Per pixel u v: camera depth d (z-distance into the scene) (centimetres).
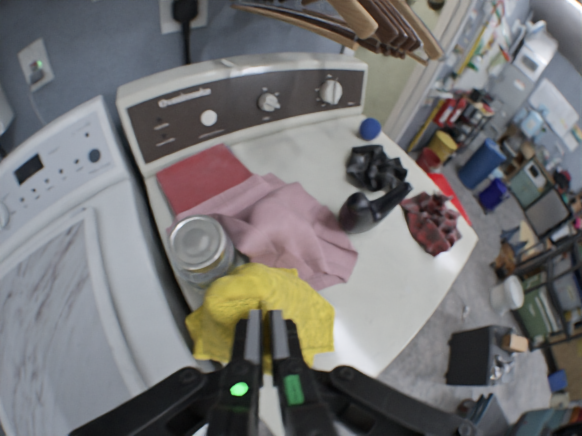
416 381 103.3
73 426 10.4
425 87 120.1
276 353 7.6
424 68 110.6
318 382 6.6
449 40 83.9
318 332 28.3
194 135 39.9
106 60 27.2
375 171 48.2
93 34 19.8
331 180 46.9
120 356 20.5
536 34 64.8
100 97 26.3
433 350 115.5
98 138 29.1
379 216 37.8
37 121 22.4
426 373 106.5
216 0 31.2
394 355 30.1
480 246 174.6
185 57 39.2
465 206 200.5
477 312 135.4
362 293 35.0
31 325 15.7
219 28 38.7
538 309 110.7
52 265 22.6
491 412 65.3
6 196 16.6
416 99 130.8
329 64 47.2
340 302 33.6
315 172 47.2
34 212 23.6
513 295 122.7
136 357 22.7
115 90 34.9
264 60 39.9
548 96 143.4
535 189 213.4
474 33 82.9
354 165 48.7
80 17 14.1
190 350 26.6
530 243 207.8
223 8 34.2
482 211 205.9
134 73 35.1
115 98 36.5
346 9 16.6
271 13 25.7
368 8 18.0
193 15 30.0
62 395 12.6
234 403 5.0
